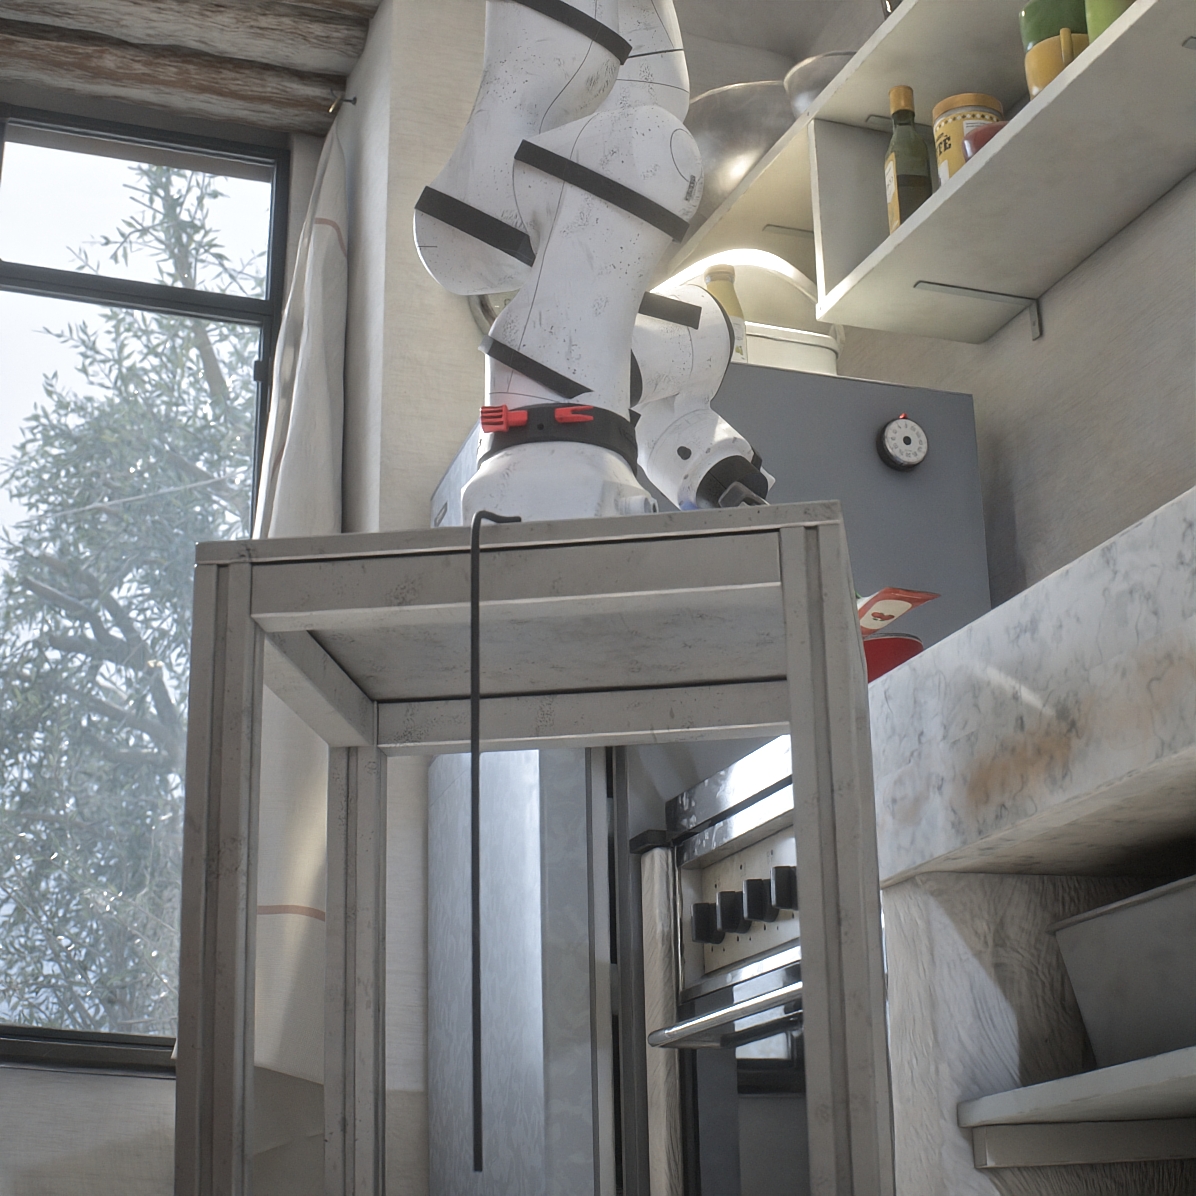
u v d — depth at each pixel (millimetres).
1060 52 2465
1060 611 1613
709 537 1471
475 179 1795
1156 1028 1590
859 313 2881
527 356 1692
